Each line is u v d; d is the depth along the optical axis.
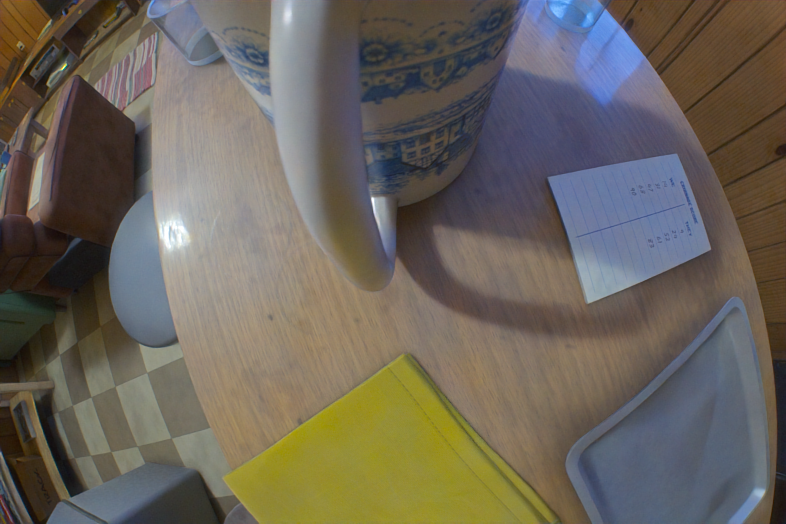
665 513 0.196
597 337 0.227
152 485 0.669
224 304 0.209
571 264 0.235
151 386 0.961
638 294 0.236
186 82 0.240
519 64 0.266
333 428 0.199
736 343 0.228
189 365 0.197
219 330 0.205
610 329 0.229
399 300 0.221
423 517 0.191
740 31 0.546
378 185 0.187
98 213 0.762
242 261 0.216
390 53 0.086
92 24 1.132
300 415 0.200
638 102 0.273
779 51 0.448
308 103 0.055
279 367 0.205
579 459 0.203
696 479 0.204
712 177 0.267
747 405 0.219
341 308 0.217
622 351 0.226
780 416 0.527
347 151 0.065
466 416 0.210
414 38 0.083
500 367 0.218
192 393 0.984
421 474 0.198
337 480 0.192
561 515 0.198
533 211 0.240
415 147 0.152
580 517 0.198
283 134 0.059
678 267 0.243
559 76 0.268
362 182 0.075
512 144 0.249
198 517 0.758
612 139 0.260
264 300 0.213
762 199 0.743
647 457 0.207
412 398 0.207
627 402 0.199
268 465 0.186
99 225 0.767
